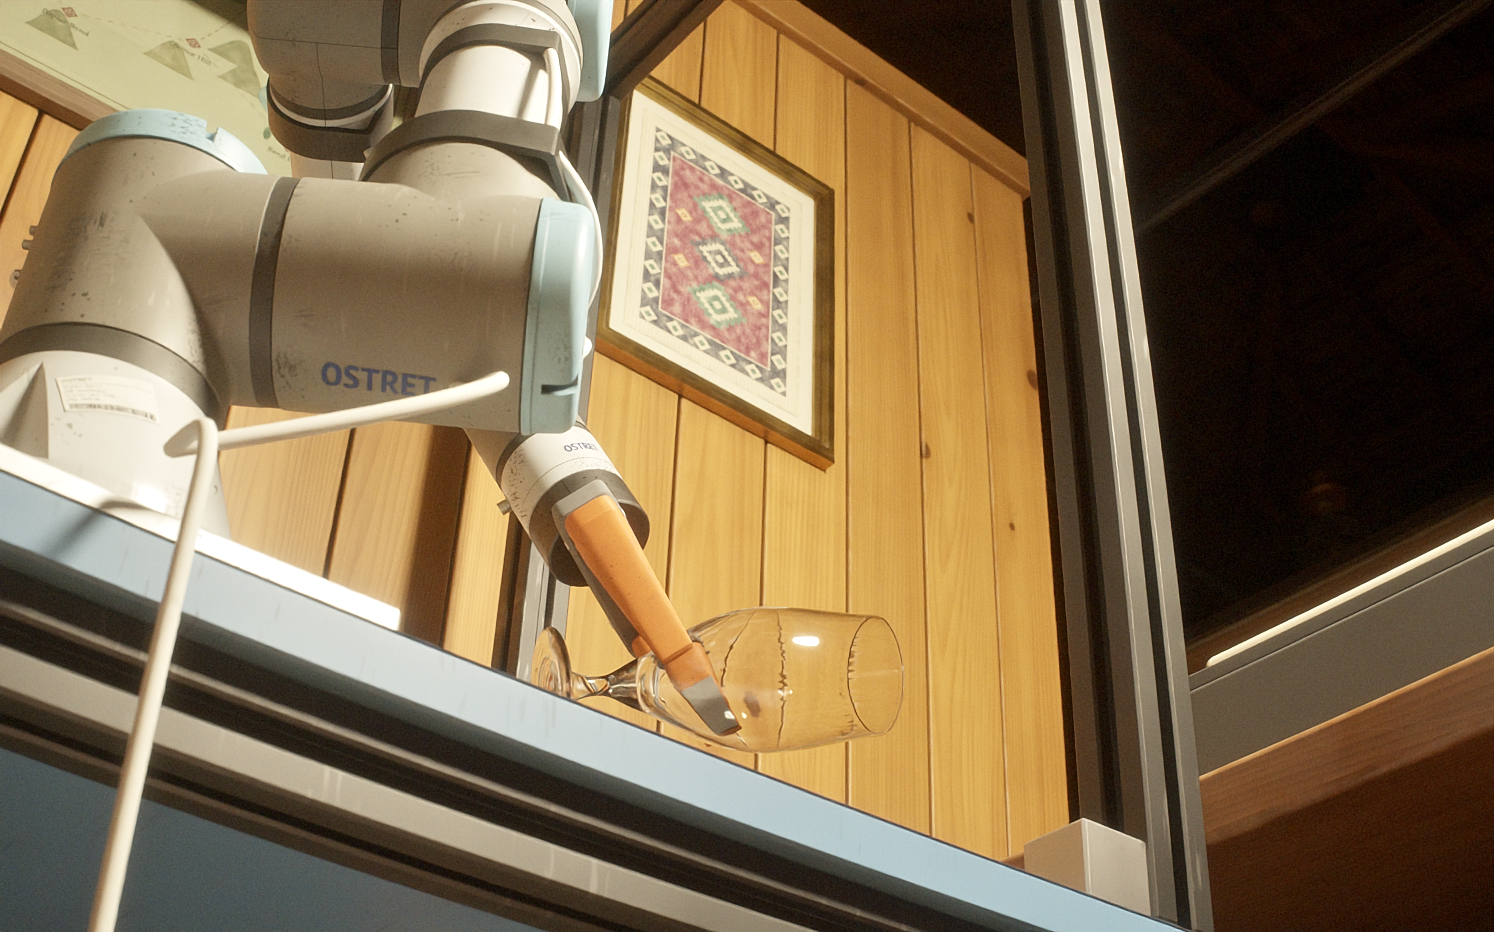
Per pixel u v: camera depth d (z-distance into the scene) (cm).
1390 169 677.1
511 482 105.0
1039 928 69.2
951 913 67.8
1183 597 849.5
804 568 183.7
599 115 167.3
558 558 102.1
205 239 64.8
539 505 102.6
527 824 58.6
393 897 68.5
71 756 51.2
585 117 164.4
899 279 218.3
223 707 53.2
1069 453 90.5
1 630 49.8
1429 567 96.5
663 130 199.1
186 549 47.8
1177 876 77.2
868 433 200.7
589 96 87.8
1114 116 104.7
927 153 236.1
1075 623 85.3
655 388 180.8
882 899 65.9
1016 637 202.2
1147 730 79.4
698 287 190.9
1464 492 300.0
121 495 53.8
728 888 62.7
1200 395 766.9
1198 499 808.0
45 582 50.6
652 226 190.4
